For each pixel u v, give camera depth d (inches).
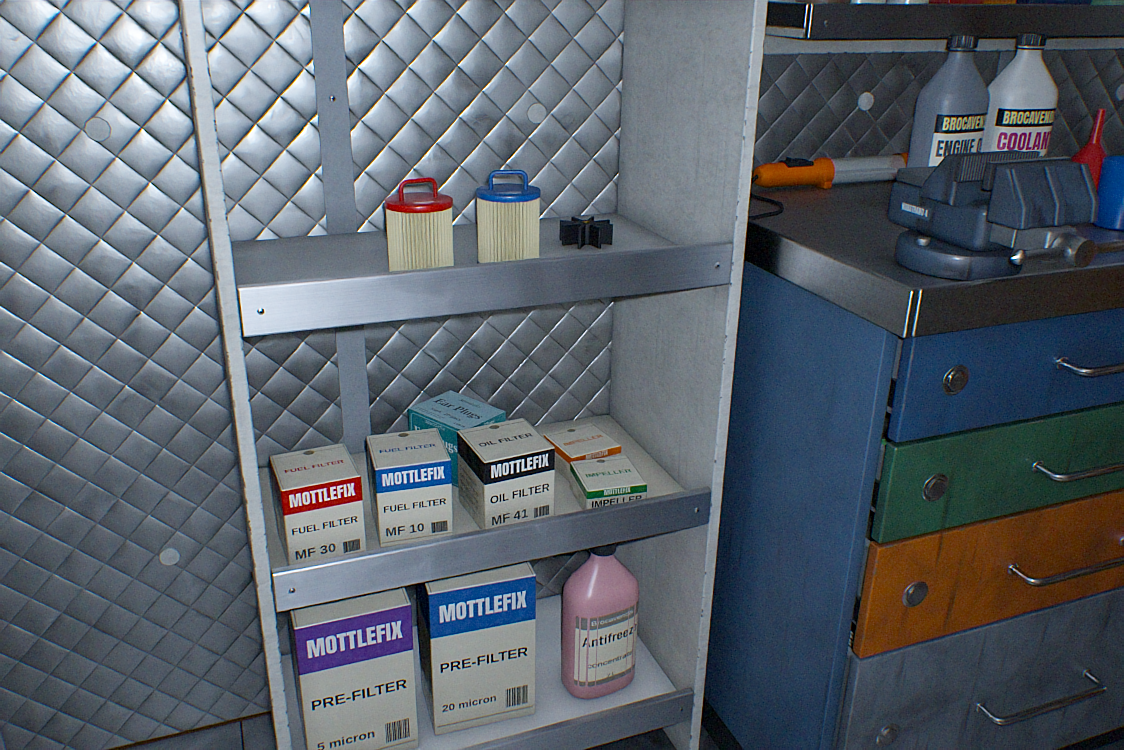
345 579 45.94
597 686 58.80
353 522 47.74
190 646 60.10
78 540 54.98
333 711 52.16
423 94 52.84
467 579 53.58
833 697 48.38
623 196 58.47
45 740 58.84
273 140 50.87
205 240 51.48
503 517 50.62
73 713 58.86
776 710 53.27
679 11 49.19
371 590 46.71
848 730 48.57
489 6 52.40
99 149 48.02
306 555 47.31
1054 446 46.24
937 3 58.67
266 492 54.58
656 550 60.45
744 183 45.95
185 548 57.56
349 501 47.22
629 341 60.34
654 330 56.72
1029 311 40.99
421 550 46.91
